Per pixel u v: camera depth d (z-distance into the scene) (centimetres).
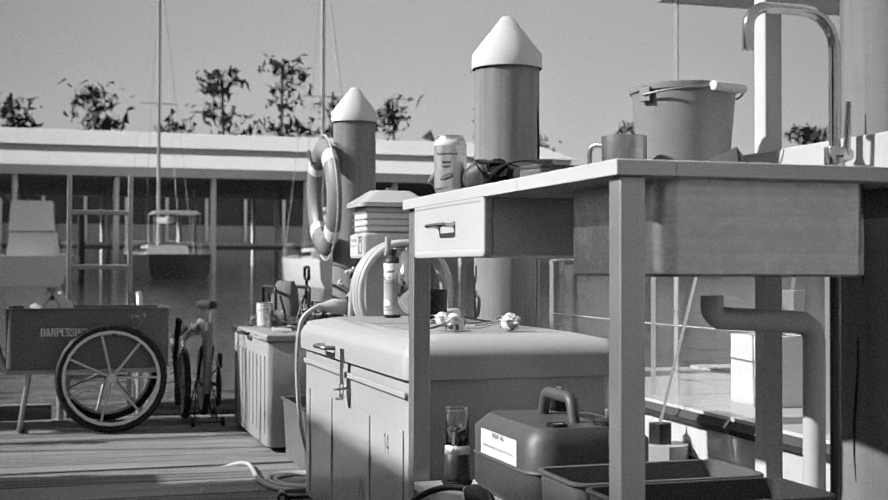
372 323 347.5
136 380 630.6
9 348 564.8
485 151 424.7
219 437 558.9
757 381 246.2
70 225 635.5
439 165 253.4
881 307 222.2
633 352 170.5
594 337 298.9
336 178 616.4
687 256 177.5
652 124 228.5
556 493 201.3
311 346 382.9
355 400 334.3
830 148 202.9
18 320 565.8
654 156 228.8
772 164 176.1
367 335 321.1
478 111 428.2
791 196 182.7
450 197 239.2
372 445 316.3
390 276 385.2
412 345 267.6
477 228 224.8
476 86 429.5
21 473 461.6
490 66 423.9
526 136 423.7
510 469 235.6
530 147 424.7
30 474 462.5
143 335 576.9
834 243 184.8
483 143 425.3
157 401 578.3
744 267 180.2
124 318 579.7
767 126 244.5
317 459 381.3
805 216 183.3
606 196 193.2
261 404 525.9
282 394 513.7
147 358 582.5
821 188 184.2
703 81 224.8
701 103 225.4
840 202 185.2
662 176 172.0
